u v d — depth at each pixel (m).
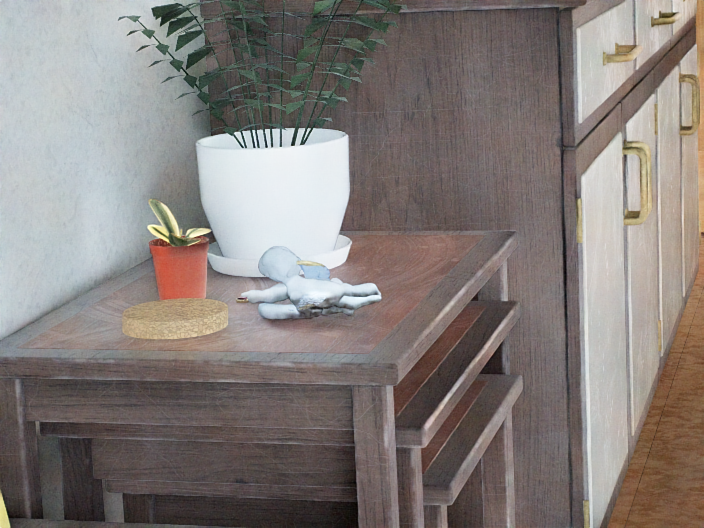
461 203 2.061
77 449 1.536
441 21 2.025
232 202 1.725
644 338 2.705
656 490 2.850
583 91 2.048
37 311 1.716
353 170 2.085
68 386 1.477
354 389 1.408
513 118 2.026
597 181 2.170
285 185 1.712
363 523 1.429
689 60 3.503
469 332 1.753
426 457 1.582
